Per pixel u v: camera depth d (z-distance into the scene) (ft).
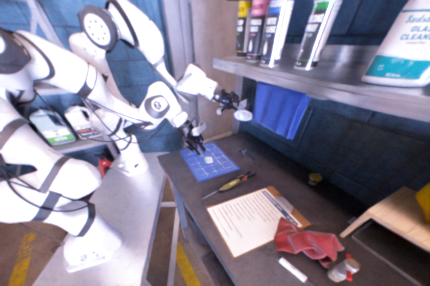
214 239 1.805
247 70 1.950
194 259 4.576
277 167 2.711
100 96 1.904
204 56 5.676
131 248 2.334
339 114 2.056
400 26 1.026
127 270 2.122
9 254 4.755
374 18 1.590
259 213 2.031
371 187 2.042
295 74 1.524
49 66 1.547
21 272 4.405
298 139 2.638
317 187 2.369
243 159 2.878
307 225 1.907
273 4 1.555
